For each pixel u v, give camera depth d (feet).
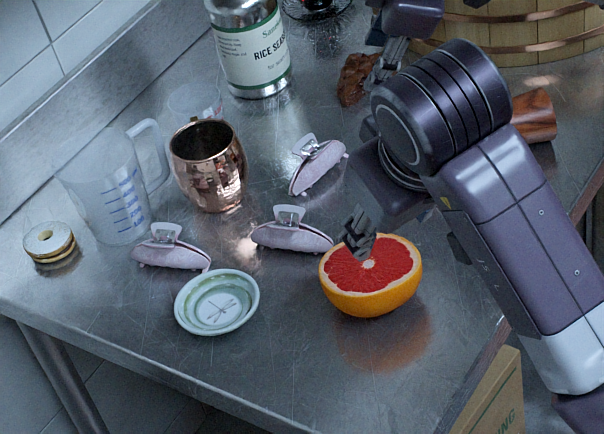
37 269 4.248
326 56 4.936
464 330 3.640
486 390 5.060
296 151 4.242
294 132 4.579
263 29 4.552
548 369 2.365
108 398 5.563
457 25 4.562
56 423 5.268
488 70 2.209
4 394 4.904
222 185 4.137
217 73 4.996
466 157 2.241
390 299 3.576
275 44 4.640
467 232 2.303
